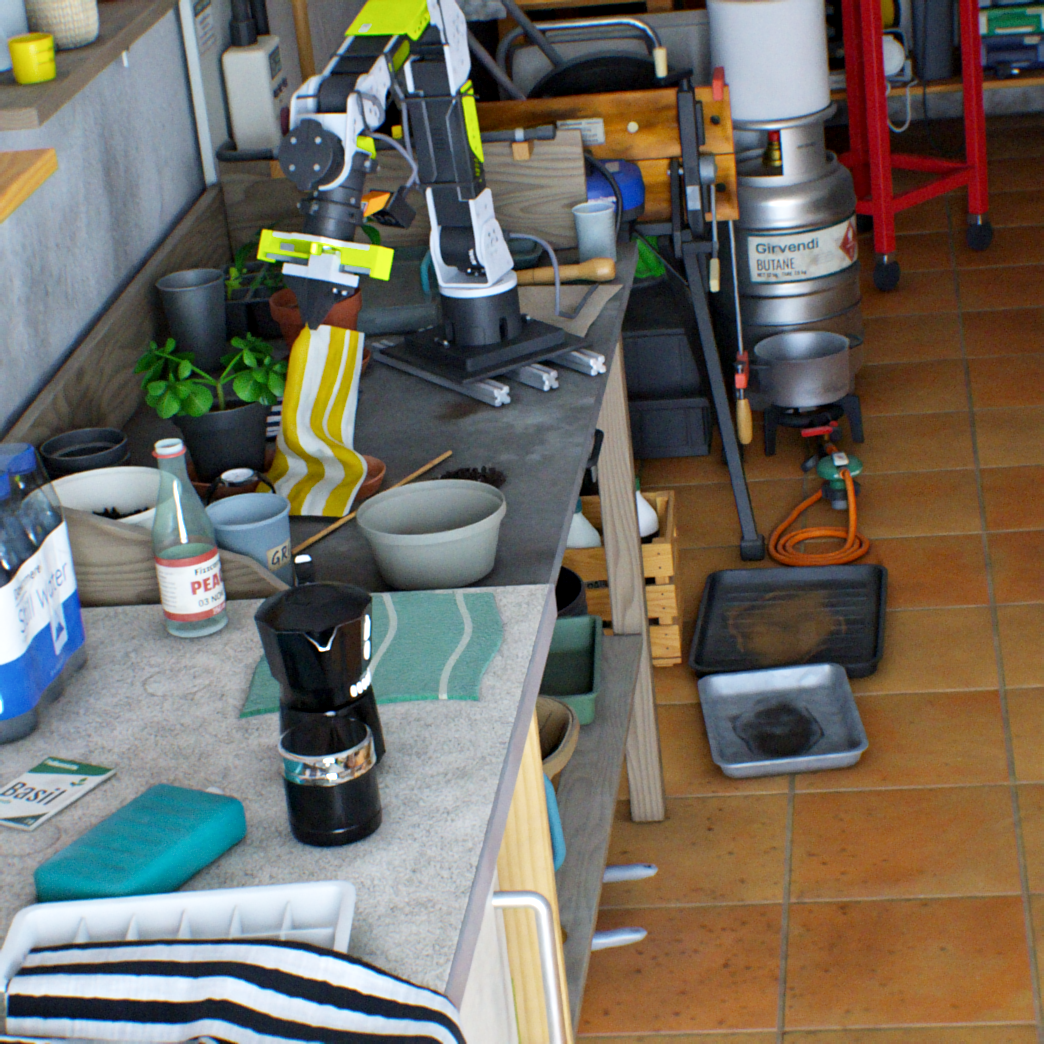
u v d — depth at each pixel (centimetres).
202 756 232.2
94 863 208.6
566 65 543.8
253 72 388.3
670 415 542.7
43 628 242.2
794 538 496.8
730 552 496.9
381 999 190.5
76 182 326.5
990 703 429.2
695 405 529.6
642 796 402.9
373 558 280.4
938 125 768.7
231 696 242.9
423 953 198.0
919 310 615.6
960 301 618.8
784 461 536.8
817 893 380.2
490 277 325.1
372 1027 188.7
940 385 568.0
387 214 298.4
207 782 227.5
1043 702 427.6
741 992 358.5
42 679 242.1
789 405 535.3
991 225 671.6
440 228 325.1
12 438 288.5
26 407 303.5
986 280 631.2
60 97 263.4
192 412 294.2
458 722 233.1
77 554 268.0
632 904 382.8
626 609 392.0
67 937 203.5
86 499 285.0
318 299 293.0
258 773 228.0
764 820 401.4
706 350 496.3
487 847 212.3
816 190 545.0
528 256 369.3
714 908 379.3
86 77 272.2
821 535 498.6
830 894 379.6
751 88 540.0
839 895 379.1
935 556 485.4
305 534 288.6
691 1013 355.0
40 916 203.1
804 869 386.8
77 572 268.8
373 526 276.3
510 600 256.3
